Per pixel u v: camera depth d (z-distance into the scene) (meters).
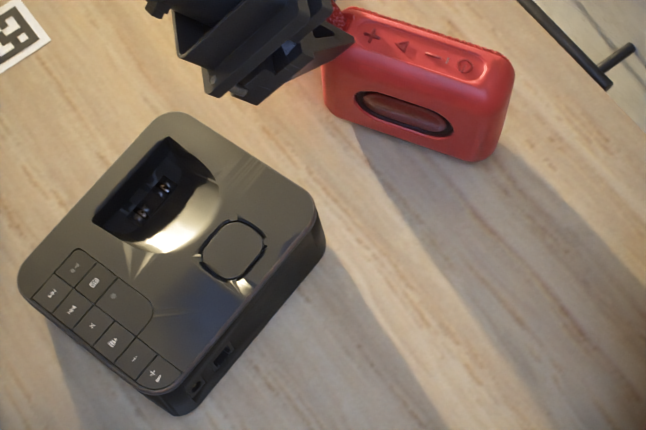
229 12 0.517
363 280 0.625
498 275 0.622
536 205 0.637
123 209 0.630
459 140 0.617
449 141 0.623
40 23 0.698
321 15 0.529
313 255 0.617
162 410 0.601
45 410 0.604
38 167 0.660
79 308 0.588
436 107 0.593
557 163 0.646
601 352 0.603
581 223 0.632
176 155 0.637
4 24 0.698
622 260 0.622
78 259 0.601
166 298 0.583
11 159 0.662
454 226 0.634
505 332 0.610
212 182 0.613
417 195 0.643
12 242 0.642
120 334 0.578
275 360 0.609
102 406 0.604
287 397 0.601
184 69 0.680
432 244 0.631
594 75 0.743
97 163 0.659
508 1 0.689
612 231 0.629
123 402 0.604
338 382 0.603
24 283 0.599
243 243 0.591
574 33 0.812
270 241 0.590
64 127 0.669
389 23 0.593
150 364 0.568
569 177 0.643
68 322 0.585
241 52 0.534
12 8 0.703
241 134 0.662
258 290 0.582
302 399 0.601
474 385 0.599
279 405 0.600
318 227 0.606
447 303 0.617
